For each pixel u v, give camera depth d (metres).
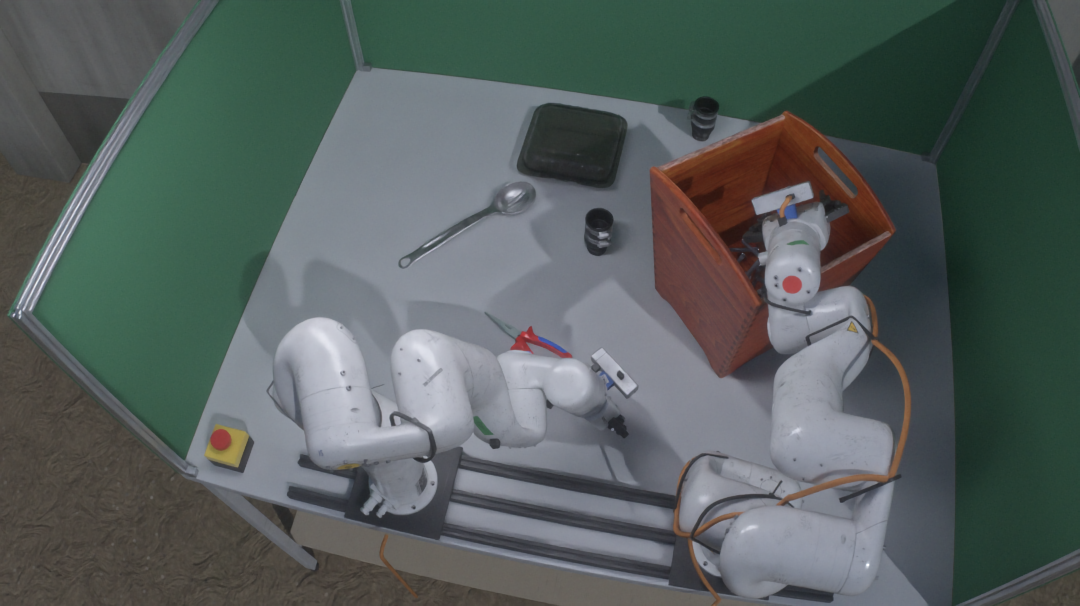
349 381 0.863
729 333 1.373
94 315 1.103
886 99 1.720
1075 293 1.077
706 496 0.992
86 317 1.083
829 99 1.767
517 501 1.421
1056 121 1.192
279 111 1.609
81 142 2.886
